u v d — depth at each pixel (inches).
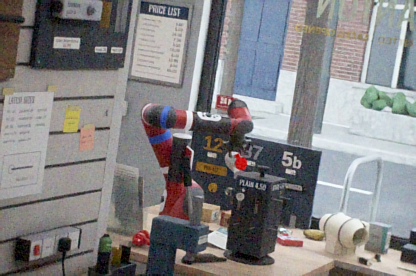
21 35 102.71
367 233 183.96
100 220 123.47
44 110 108.62
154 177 215.29
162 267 111.44
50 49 106.18
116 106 121.44
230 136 188.59
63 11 104.28
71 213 117.48
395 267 181.35
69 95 112.32
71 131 114.03
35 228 111.70
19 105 104.60
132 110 216.69
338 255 184.51
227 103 211.08
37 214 111.50
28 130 106.82
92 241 122.81
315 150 199.49
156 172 214.98
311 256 136.51
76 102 113.81
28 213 109.98
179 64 210.51
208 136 209.95
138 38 214.60
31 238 109.20
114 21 115.87
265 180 126.82
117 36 117.07
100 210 123.00
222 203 209.62
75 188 117.16
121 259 121.95
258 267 126.90
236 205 128.59
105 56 115.69
